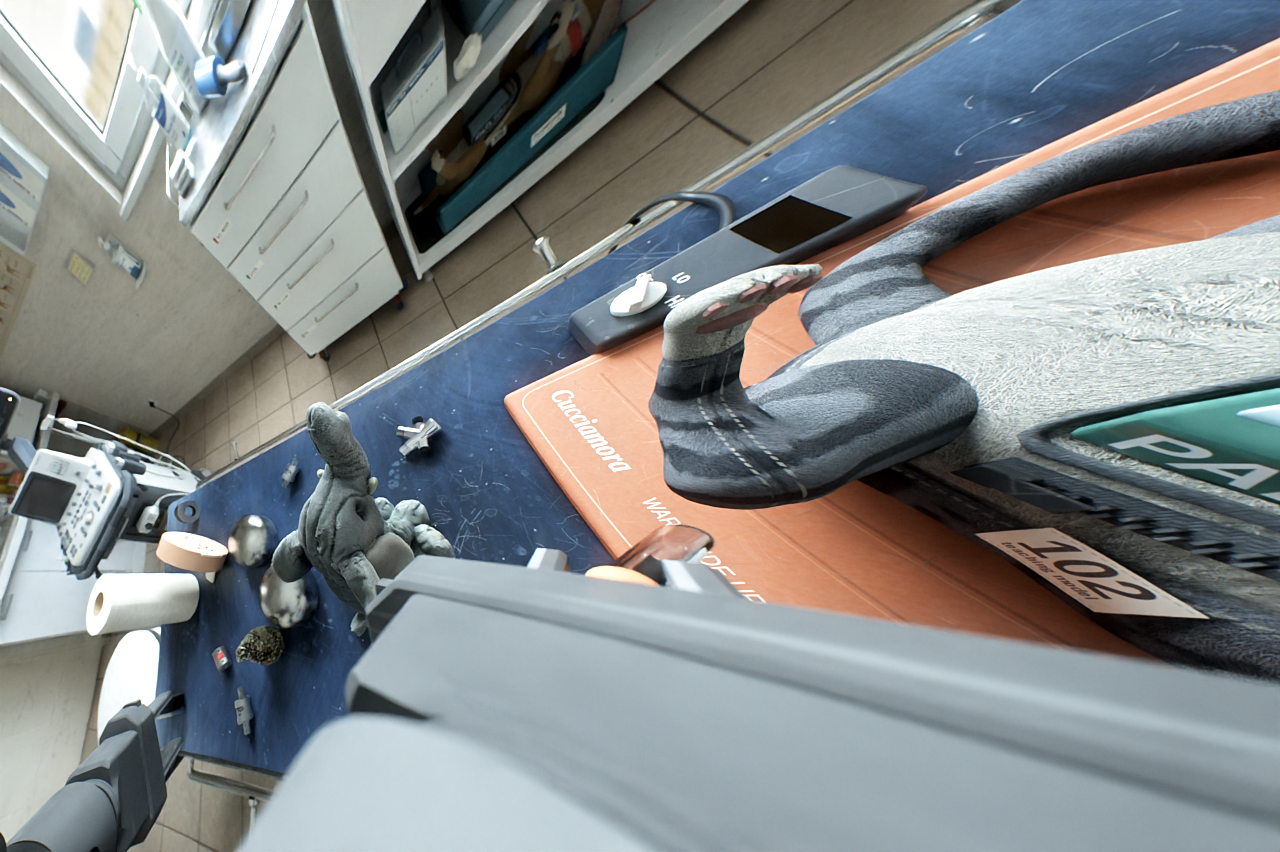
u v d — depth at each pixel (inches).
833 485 7.96
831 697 2.11
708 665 2.30
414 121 40.19
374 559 11.87
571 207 44.82
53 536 82.47
